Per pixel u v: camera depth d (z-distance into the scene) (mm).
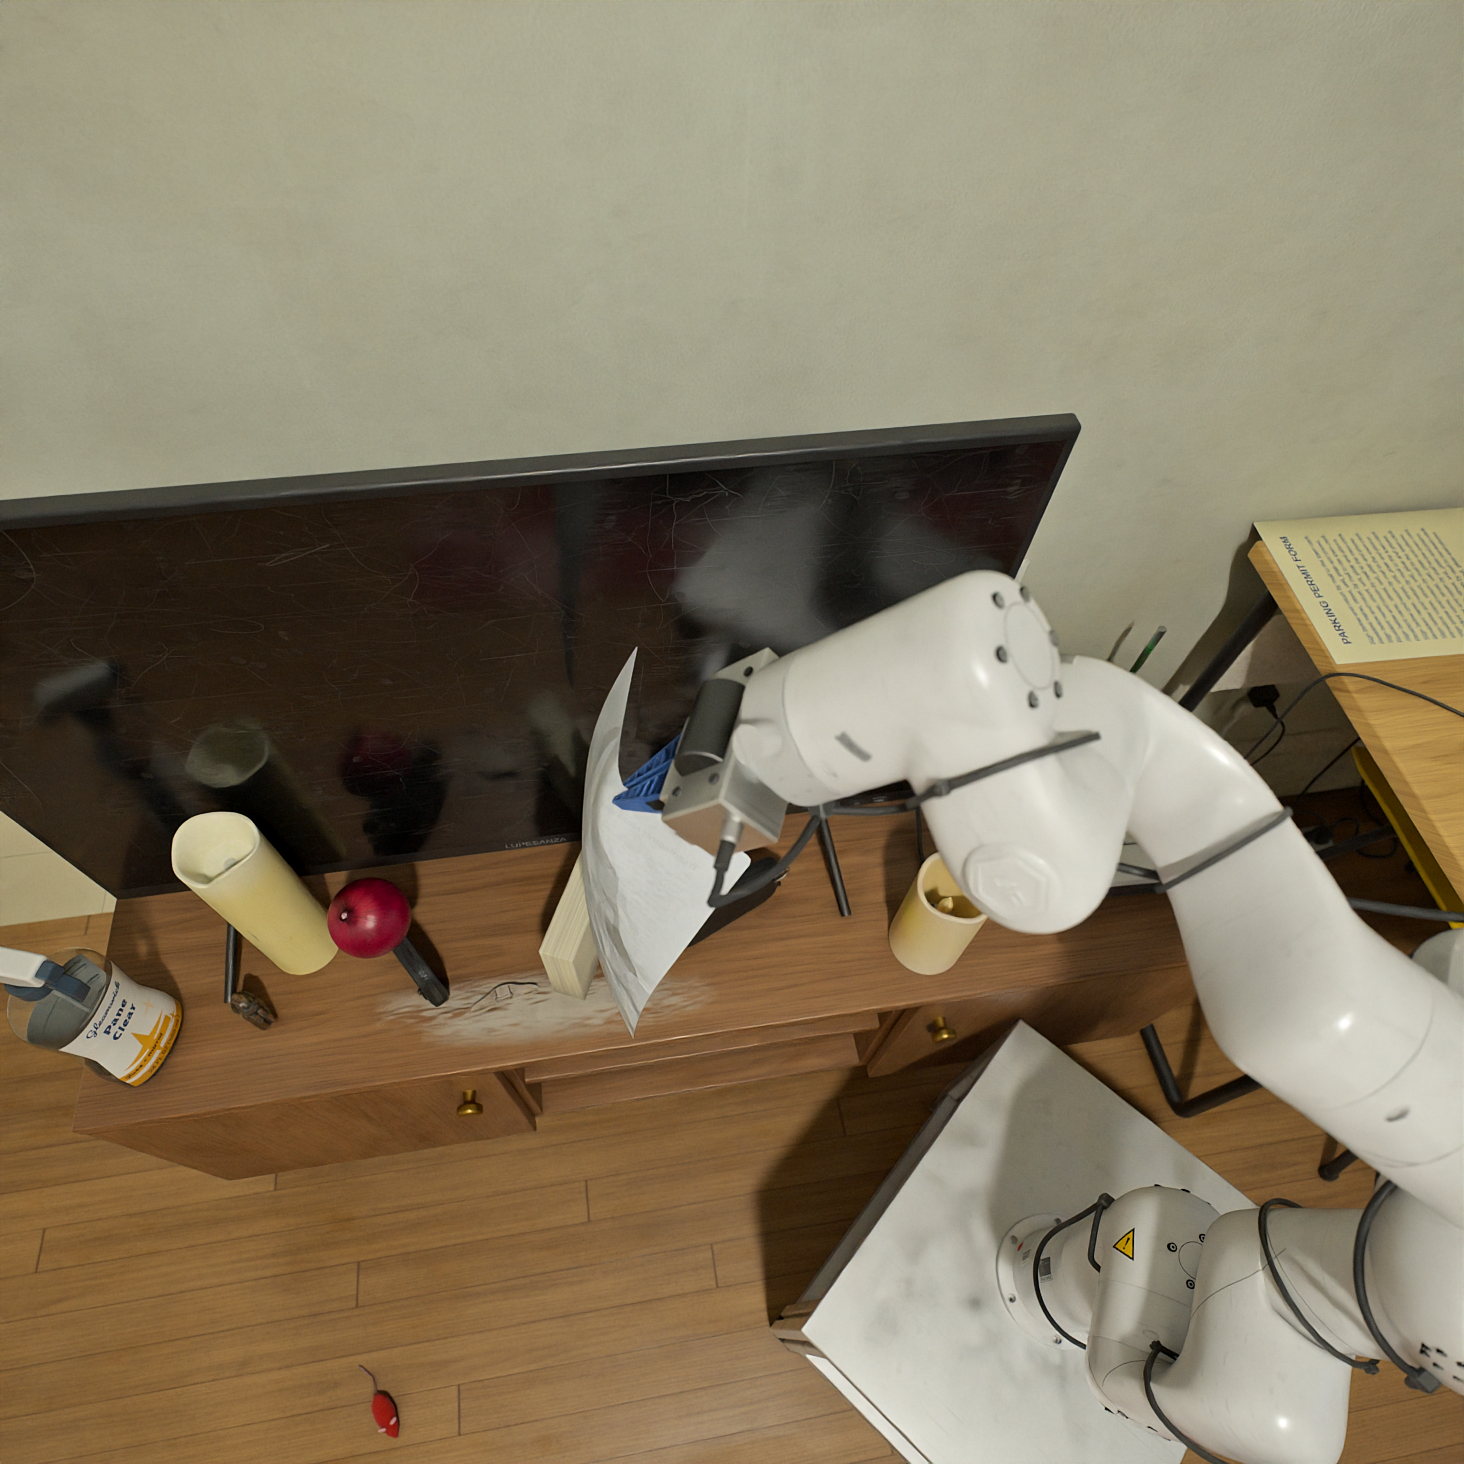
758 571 702
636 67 605
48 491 803
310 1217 1344
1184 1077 1490
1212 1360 598
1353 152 732
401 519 605
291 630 675
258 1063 952
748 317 769
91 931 1559
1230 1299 611
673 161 657
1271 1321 591
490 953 1022
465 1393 1240
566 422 828
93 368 717
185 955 1010
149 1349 1254
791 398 844
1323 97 692
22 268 648
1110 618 1221
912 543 703
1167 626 1258
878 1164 1407
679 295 743
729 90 625
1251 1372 580
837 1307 948
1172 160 714
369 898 876
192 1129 979
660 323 761
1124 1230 736
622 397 815
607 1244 1338
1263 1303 597
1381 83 690
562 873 1075
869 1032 1238
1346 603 1032
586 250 700
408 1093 995
